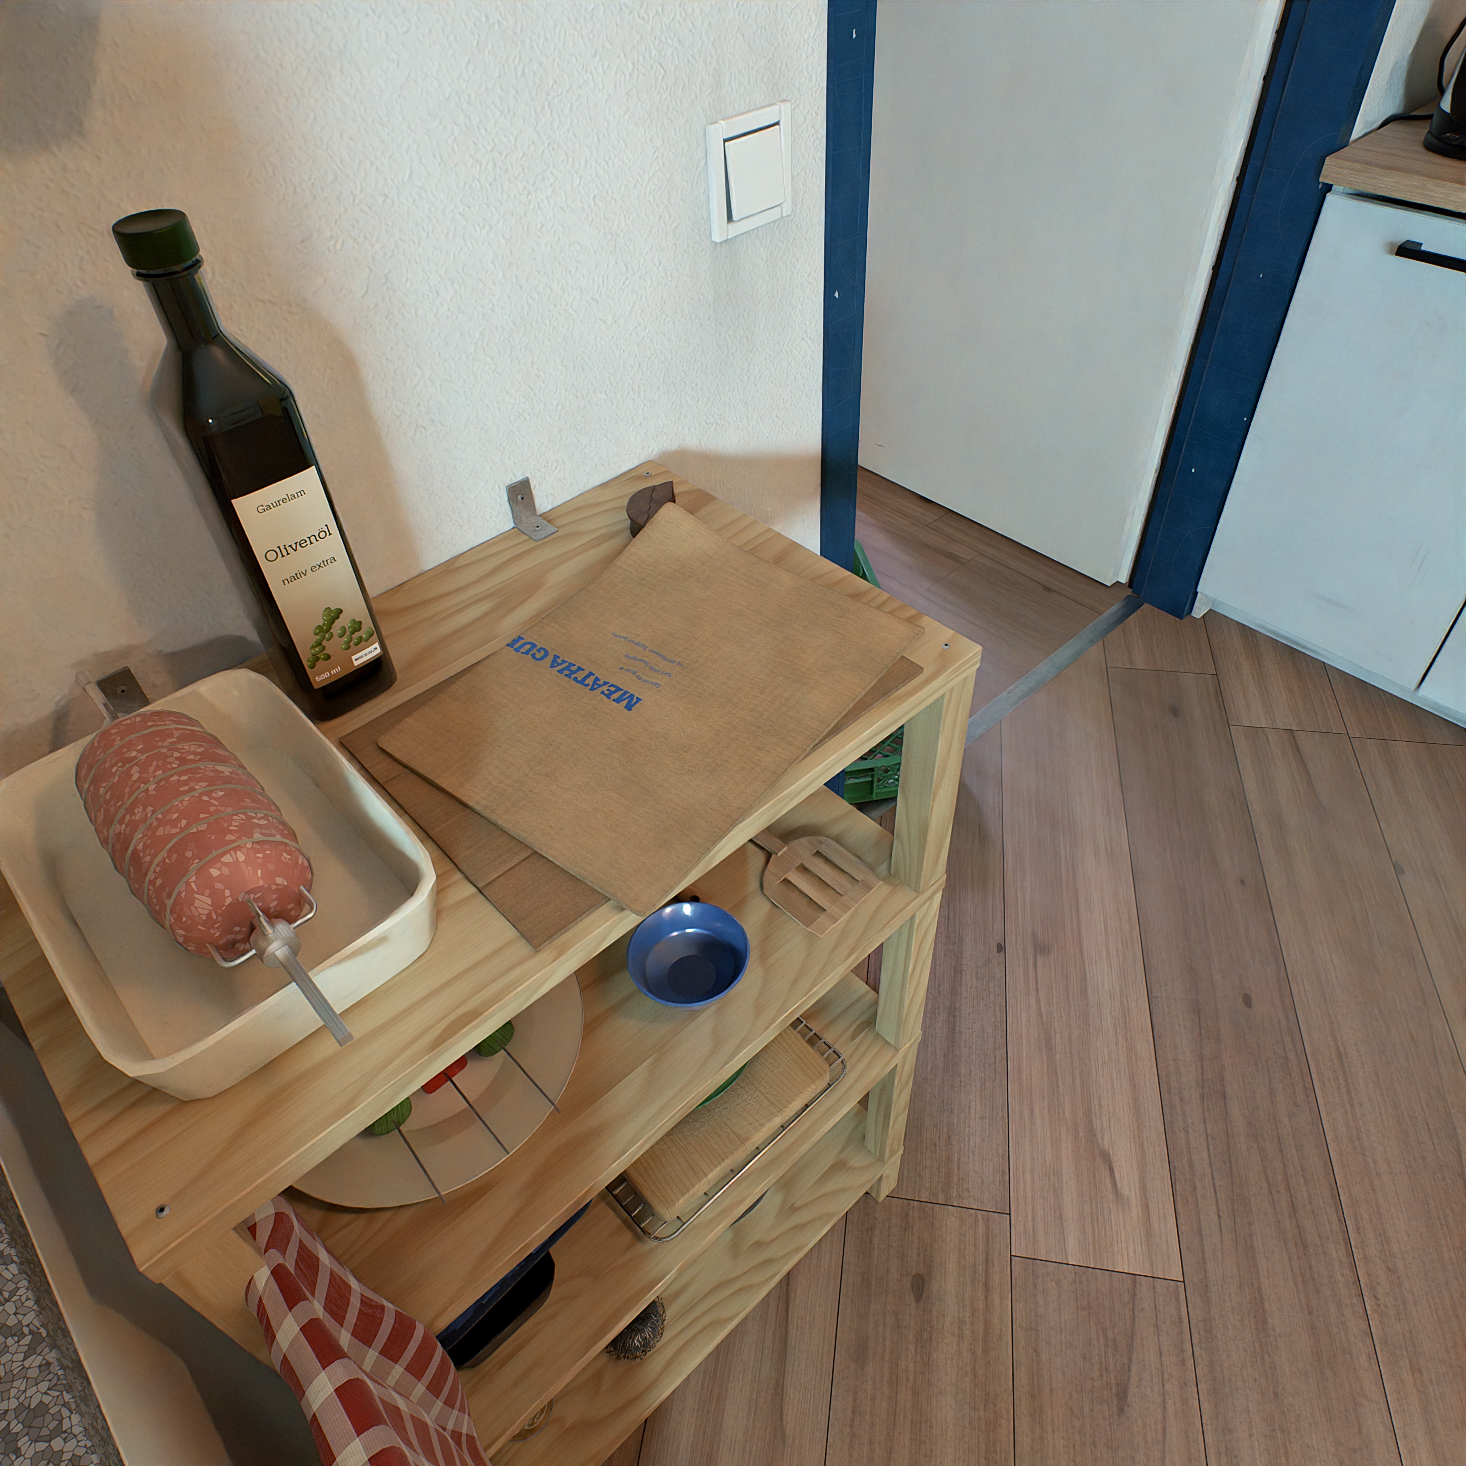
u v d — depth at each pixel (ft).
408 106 1.973
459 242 2.174
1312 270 5.056
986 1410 3.656
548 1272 2.814
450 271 2.192
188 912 1.523
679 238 2.548
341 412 2.184
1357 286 4.947
